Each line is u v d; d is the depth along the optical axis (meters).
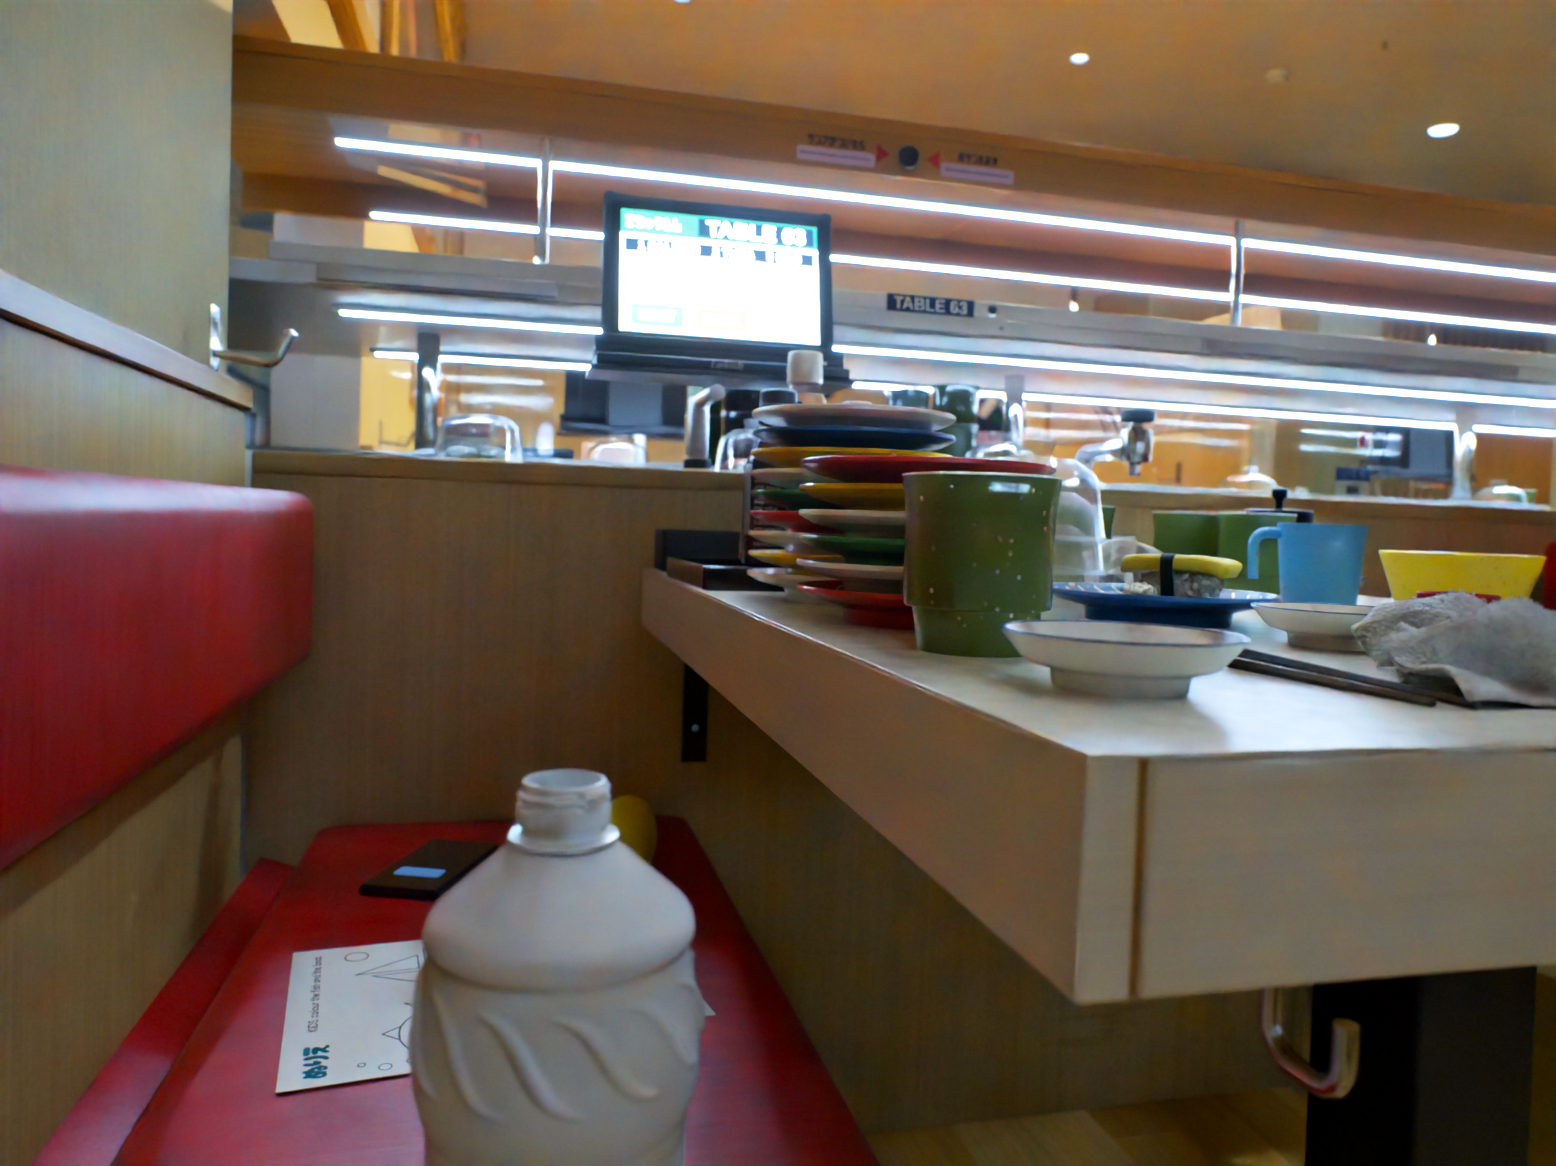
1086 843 0.283
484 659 1.219
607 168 1.405
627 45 4.739
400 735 1.200
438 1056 0.297
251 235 4.642
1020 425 1.745
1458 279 2.105
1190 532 1.127
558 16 4.480
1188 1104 1.459
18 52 0.602
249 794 1.164
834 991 1.341
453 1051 0.292
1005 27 4.453
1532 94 4.940
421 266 1.240
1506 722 0.354
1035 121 5.472
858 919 1.345
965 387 1.645
